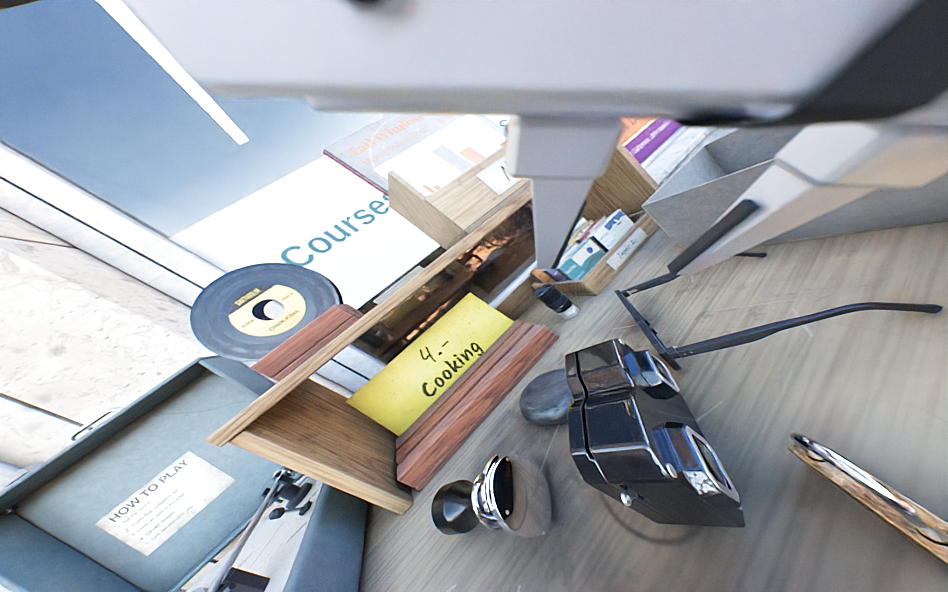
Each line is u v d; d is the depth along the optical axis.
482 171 0.383
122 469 0.404
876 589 0.102
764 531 0.130
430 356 0.440
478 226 0.353
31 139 2.024
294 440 0.285
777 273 0.246
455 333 0.457
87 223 0.742
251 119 3.096
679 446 0.130
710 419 0.184
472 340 0.459
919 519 0.086
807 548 0.119
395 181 0.357
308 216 0.974
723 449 0.166
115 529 0.387
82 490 0.390
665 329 0.278
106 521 0.387
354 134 0.477
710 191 0.269
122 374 0.610
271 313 0.878
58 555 0.360
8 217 0.676
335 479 0.280
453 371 0.441
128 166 2.643
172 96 2.390
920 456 0.120
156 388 0.393
